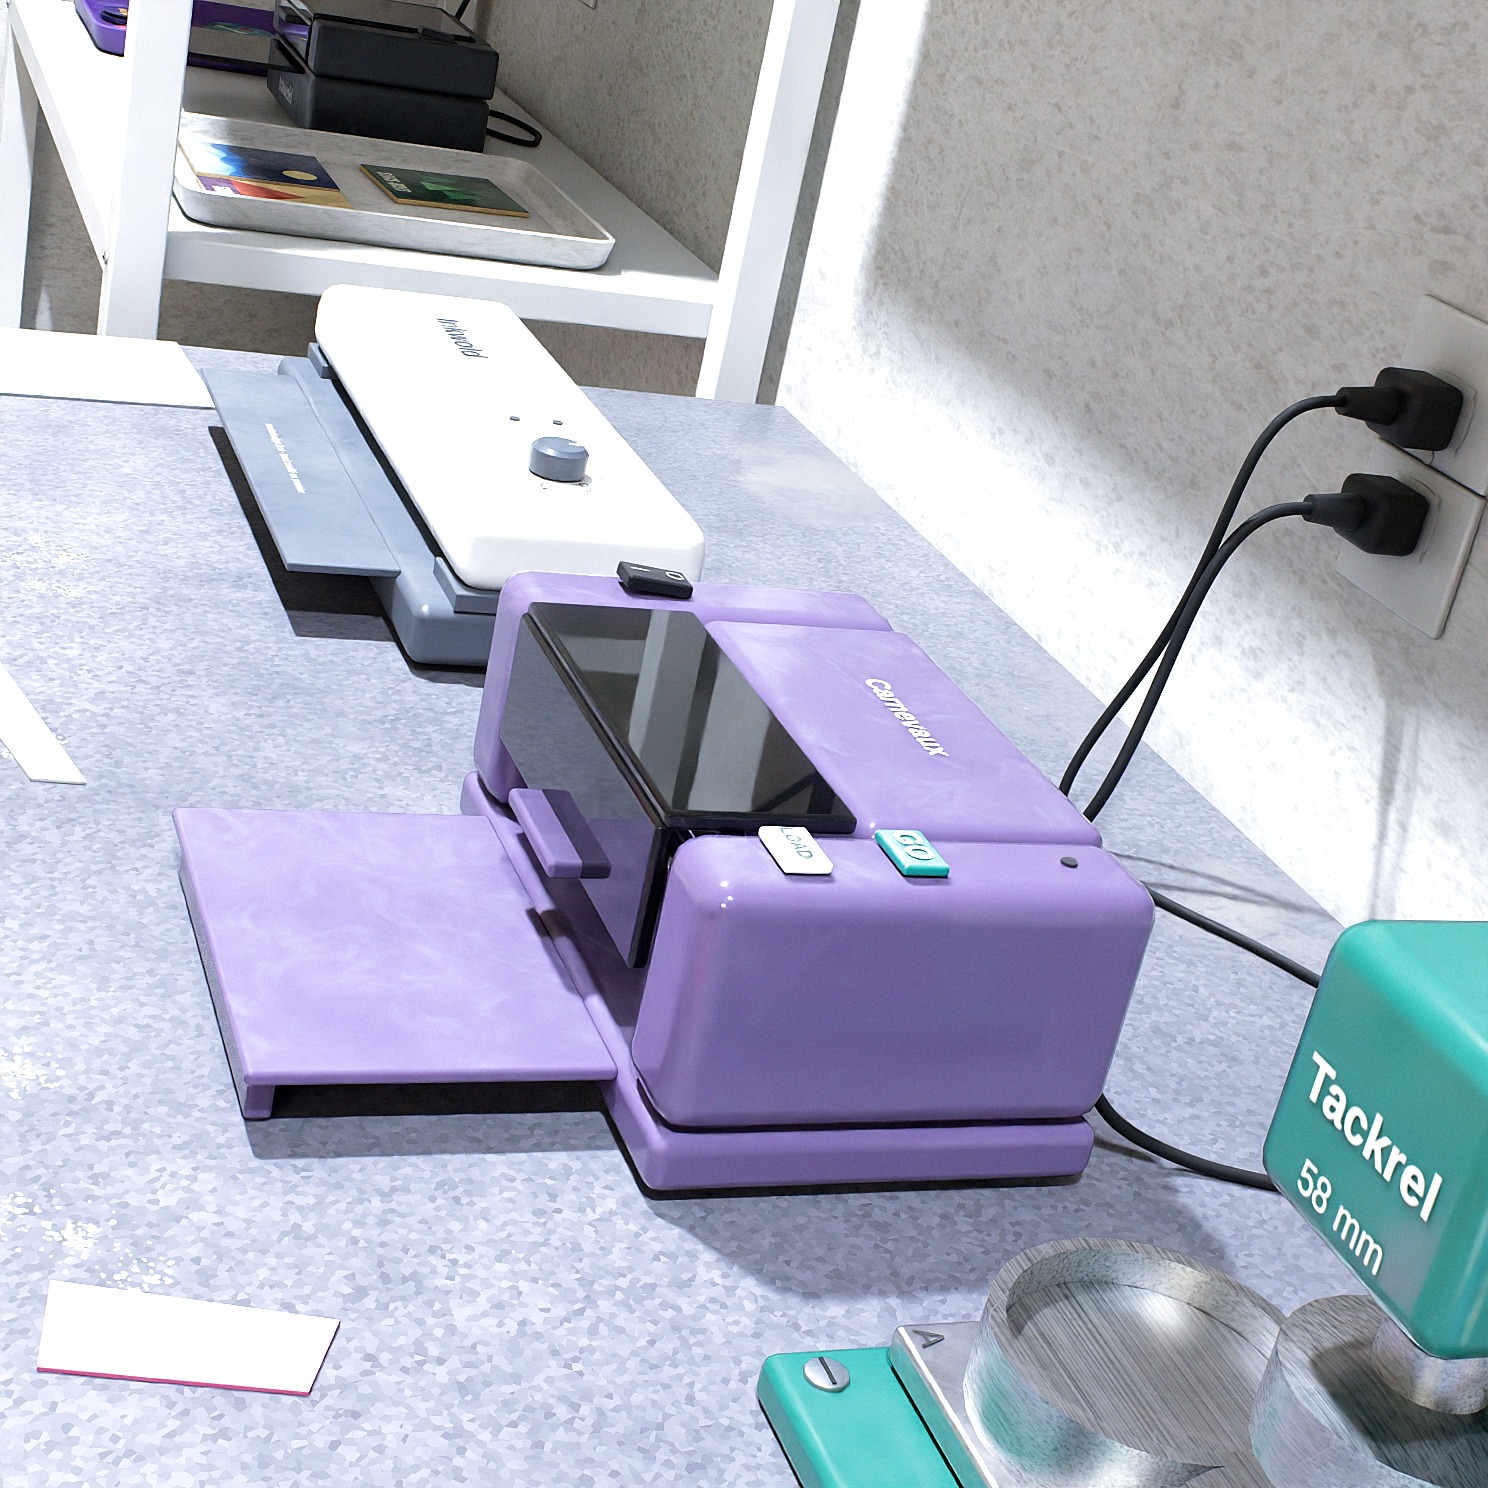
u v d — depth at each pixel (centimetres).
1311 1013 44.8
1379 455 92.2
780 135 141.6
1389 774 91.5
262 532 106.5
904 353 132.6
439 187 159.0
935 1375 56.6
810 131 142.1
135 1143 62.9
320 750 87.1
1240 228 102.4
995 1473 53.7
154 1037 67.7
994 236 123.3
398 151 163.1
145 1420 53.5
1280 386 99.2
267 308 224.9
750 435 136.9
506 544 93.9
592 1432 56.2
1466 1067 40.7
